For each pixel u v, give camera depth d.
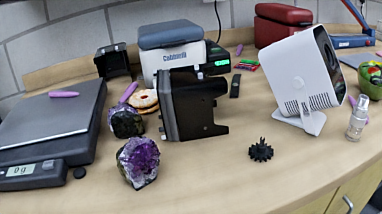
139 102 0.458
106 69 0.658
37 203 0.266
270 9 0.635
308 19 0.570
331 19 0.908
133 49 0.752
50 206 0.264
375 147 0.295
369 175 0.360
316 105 0.326
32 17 0.602
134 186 0.292
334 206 0.364
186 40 0.540
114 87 0.616
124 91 0.584
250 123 0.408
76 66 0.721
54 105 0.450
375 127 0.338
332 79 0.299
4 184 0.262
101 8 0.673
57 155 0.312
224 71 0.609
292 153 0.326
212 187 0.291
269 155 0.319
